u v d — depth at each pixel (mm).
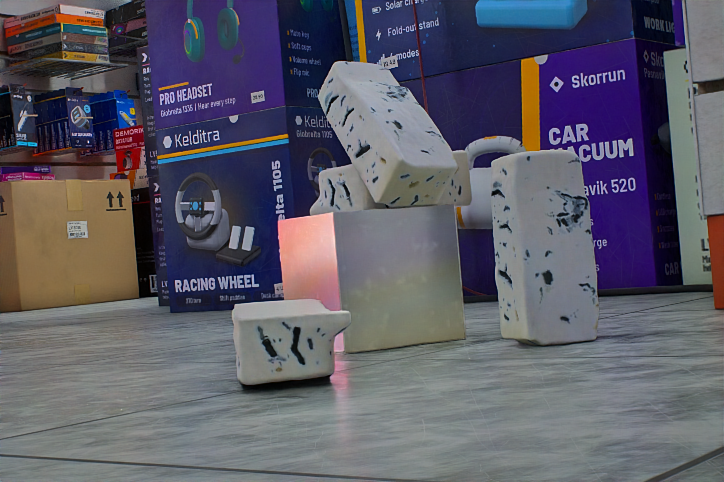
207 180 1901
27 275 2854
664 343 773
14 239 2835
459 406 558
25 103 3180
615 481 363
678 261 1476
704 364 641
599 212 1467
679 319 956
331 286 905
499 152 1549
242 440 510
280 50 1797
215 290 1901
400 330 914
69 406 699
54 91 3328
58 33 3202
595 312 830
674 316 991
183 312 1949
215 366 885
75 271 2963
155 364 950
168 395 713
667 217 1462
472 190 1577
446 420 518
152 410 645
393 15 1639
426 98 1615
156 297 3088
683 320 942
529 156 826
